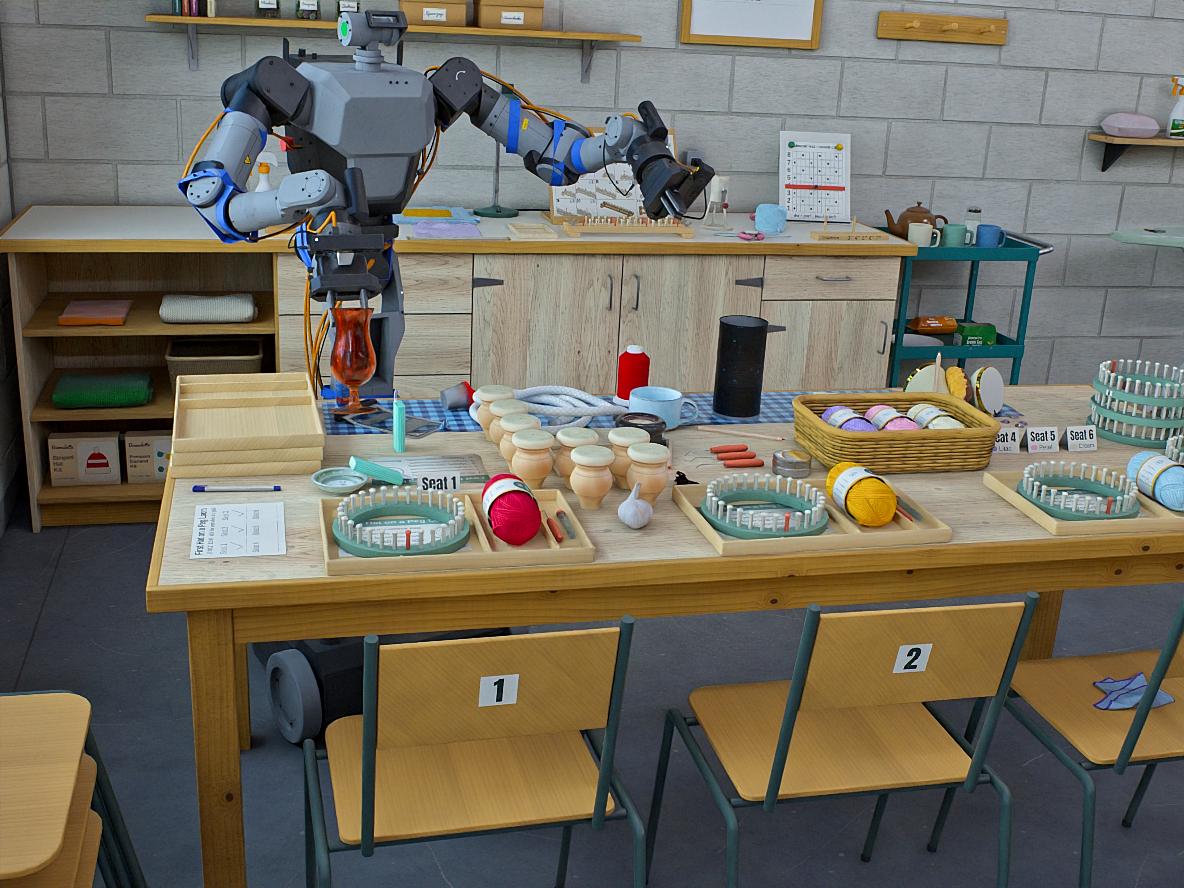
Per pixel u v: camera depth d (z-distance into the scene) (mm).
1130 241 4613
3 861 1427
